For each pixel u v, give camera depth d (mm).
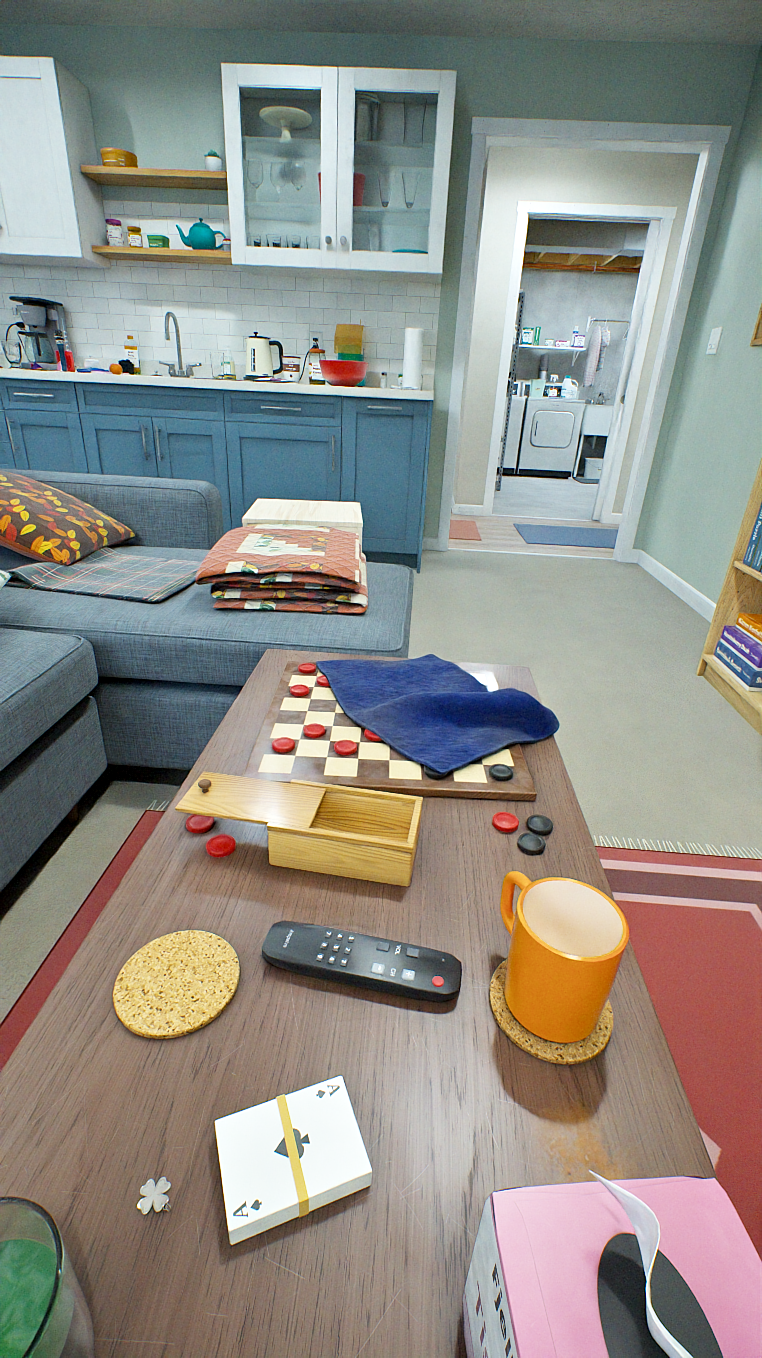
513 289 4364
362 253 2951
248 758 813
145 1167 386
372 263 2966
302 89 2842
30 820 1093
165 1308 327
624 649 2467
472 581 3266
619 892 1230
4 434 3175
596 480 7694
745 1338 237
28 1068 437
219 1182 380
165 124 3033
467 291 3247
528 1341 234
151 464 3193
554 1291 247
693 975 1059
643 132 2915
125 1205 367
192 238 3093
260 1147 384
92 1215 362
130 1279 337
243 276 3290
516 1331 236
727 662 2080
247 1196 360
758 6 2503
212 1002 484
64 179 2899
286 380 3038
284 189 3102
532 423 7474
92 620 1270
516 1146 407
